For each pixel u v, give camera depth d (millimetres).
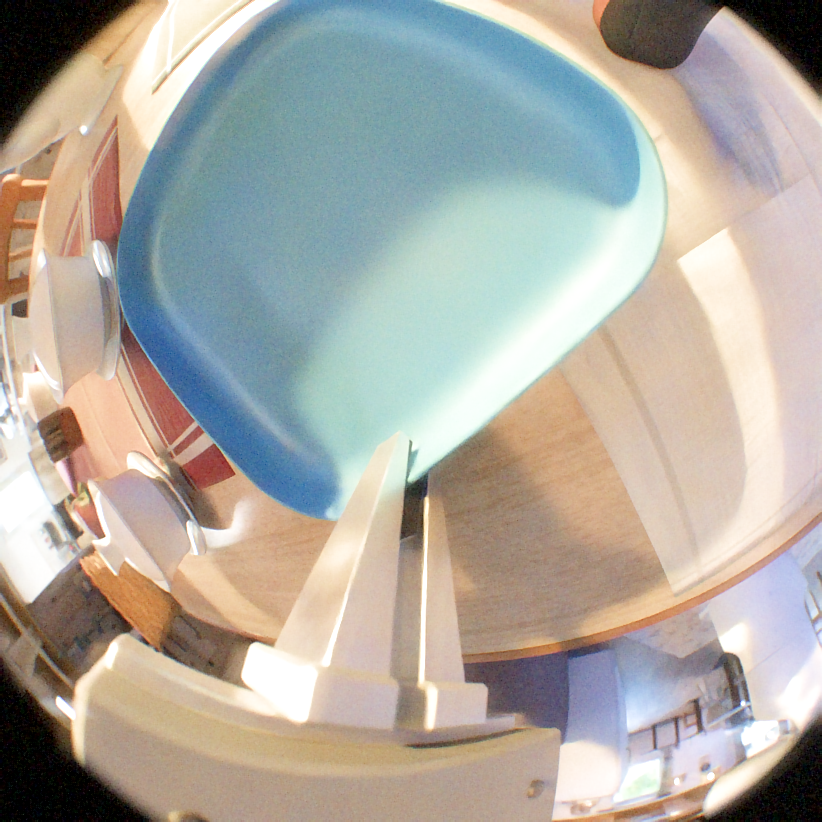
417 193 77
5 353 724
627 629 138
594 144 57
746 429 79
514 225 76
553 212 71
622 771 534
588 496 106
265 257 95
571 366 89
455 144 69
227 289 103
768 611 136
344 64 58
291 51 55
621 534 110
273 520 156
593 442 98
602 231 69
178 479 171
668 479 95
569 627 143
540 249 77
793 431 70
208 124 70
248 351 112
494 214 76
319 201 83
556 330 77
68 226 114
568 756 692
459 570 137
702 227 60
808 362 58
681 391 82
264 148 77
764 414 74
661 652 1303
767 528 89
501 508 116
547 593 133
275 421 122
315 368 108
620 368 86
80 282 80
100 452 225
